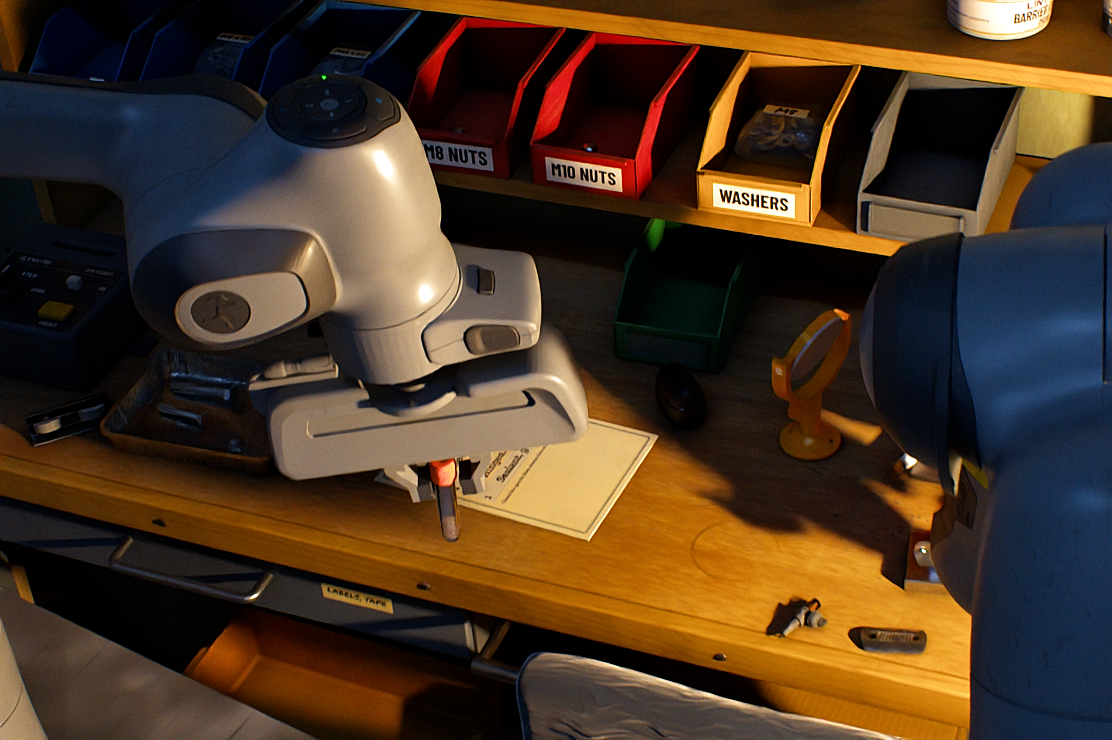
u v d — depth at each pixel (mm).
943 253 840
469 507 1630
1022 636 763
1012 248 832
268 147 1006
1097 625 744
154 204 1038
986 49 1485
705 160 1645
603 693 1505
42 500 1724
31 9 1884
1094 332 799
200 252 1013
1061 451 763
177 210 1023
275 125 1007
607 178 1675
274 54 1798
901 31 1518
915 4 1554
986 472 822
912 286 835
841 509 1595
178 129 1075
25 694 1361
